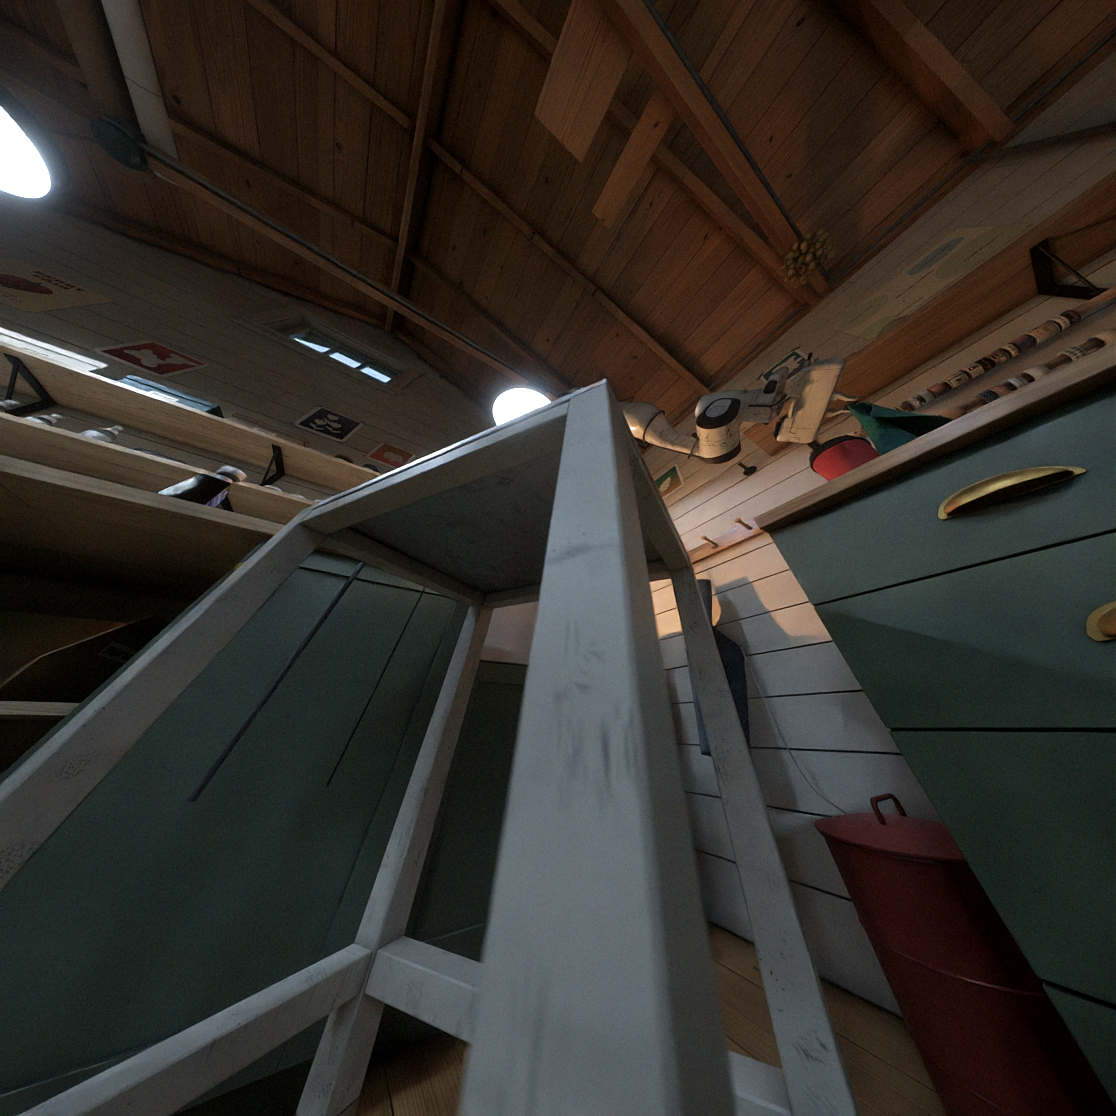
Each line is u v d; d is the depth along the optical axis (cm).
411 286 217.4
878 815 44.6
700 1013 5.6
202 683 44.5
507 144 153.4
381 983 31.2
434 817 42.8
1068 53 90.9
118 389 93.5
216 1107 31.8
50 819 20.9
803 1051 20.3
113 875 33.1
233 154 142.5
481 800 56.8
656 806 6.8
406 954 32.6
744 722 80.9
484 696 67.7
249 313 166.5
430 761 45.4
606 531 13.0
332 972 30.1
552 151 148.2
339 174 164.1
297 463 119.2
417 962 31.5
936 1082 32.5
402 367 216.4
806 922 57.5
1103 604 25.5
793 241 117.4
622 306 172.8
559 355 202.8
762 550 100.2
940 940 34.1
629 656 8.8
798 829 64.0
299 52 131.1
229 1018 25.3
